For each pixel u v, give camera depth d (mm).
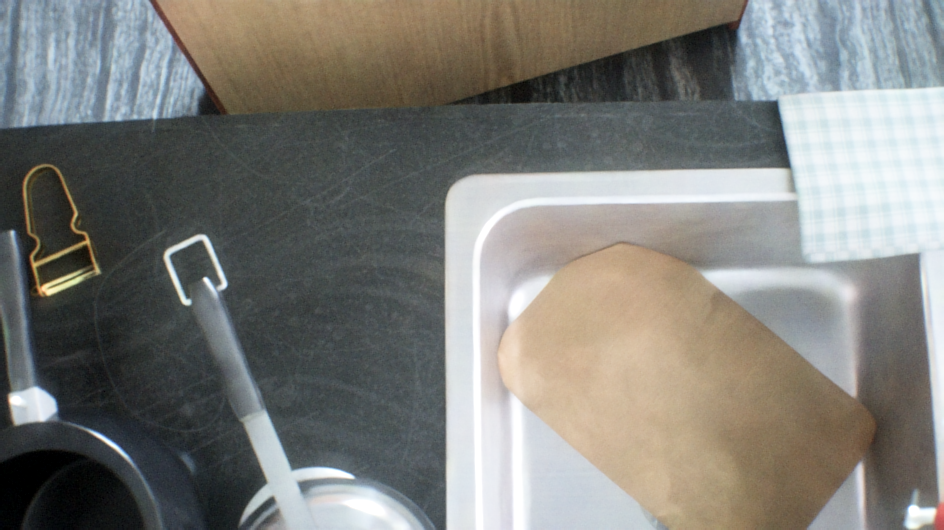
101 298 1062
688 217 1103
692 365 1211
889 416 1109
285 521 892
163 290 1061
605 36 1872
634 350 1205
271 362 1037
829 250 1055
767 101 1088
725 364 1210
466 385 1021
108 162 1102
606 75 1993
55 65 2055
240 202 1083
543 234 1145
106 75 2042
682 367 1211
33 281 1070
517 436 1200
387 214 1072
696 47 2001
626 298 1233
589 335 1207
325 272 1059
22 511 994
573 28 1807
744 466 1181
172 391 1033
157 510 856
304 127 1102
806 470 1175
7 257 929
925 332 1022
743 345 1215
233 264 1065
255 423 915
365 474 1004
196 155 1099
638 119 1088
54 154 1108
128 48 2055
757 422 1194
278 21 1502
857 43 1992
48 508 999
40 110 2029
